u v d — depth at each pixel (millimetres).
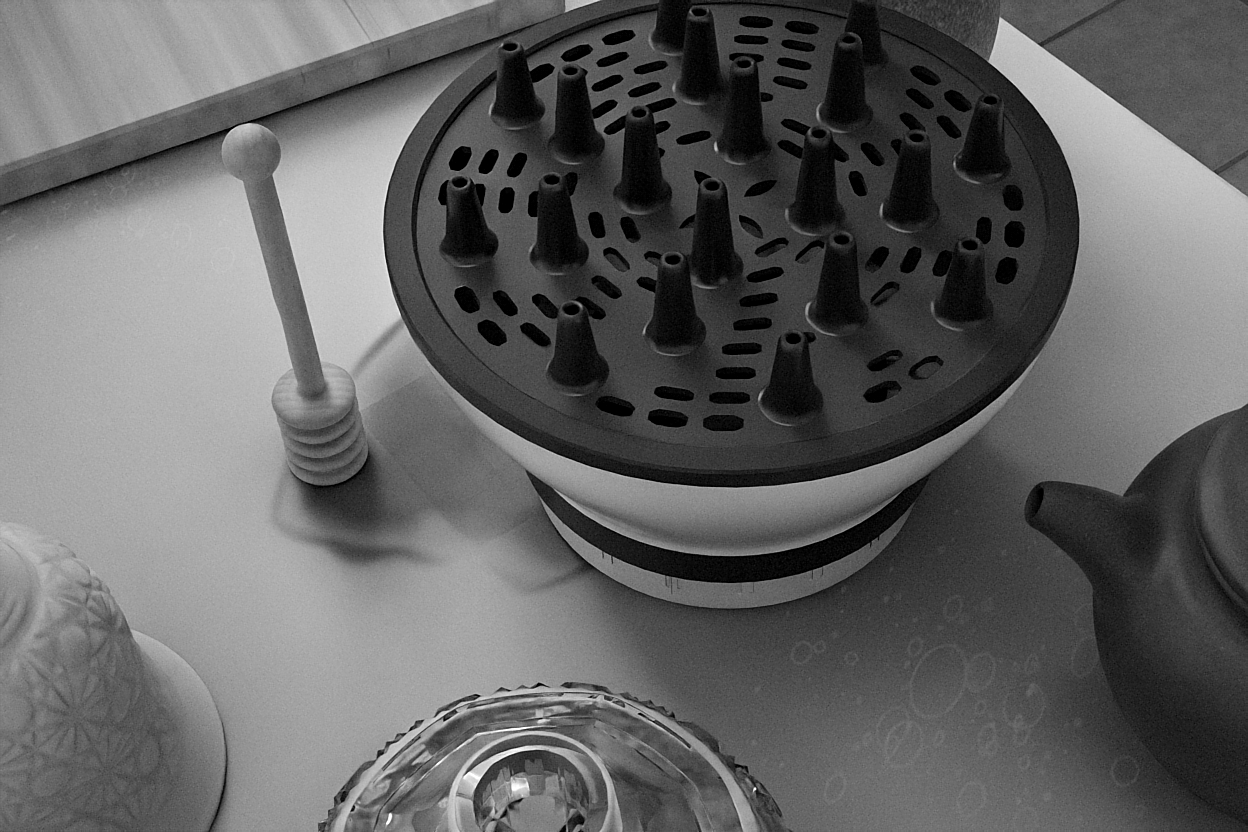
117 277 556
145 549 496
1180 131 1664
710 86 463
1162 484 425
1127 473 500
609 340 419
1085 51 1732
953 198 442
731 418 405
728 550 452
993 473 502
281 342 538
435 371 423
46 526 501
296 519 500
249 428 519
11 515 504
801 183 430
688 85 463
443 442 513
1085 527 409
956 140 454
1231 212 557
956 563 485
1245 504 395
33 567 406
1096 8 1768
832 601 479
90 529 500
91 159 575
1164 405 514
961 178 446
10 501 507
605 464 399
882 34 478
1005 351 411
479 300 427
